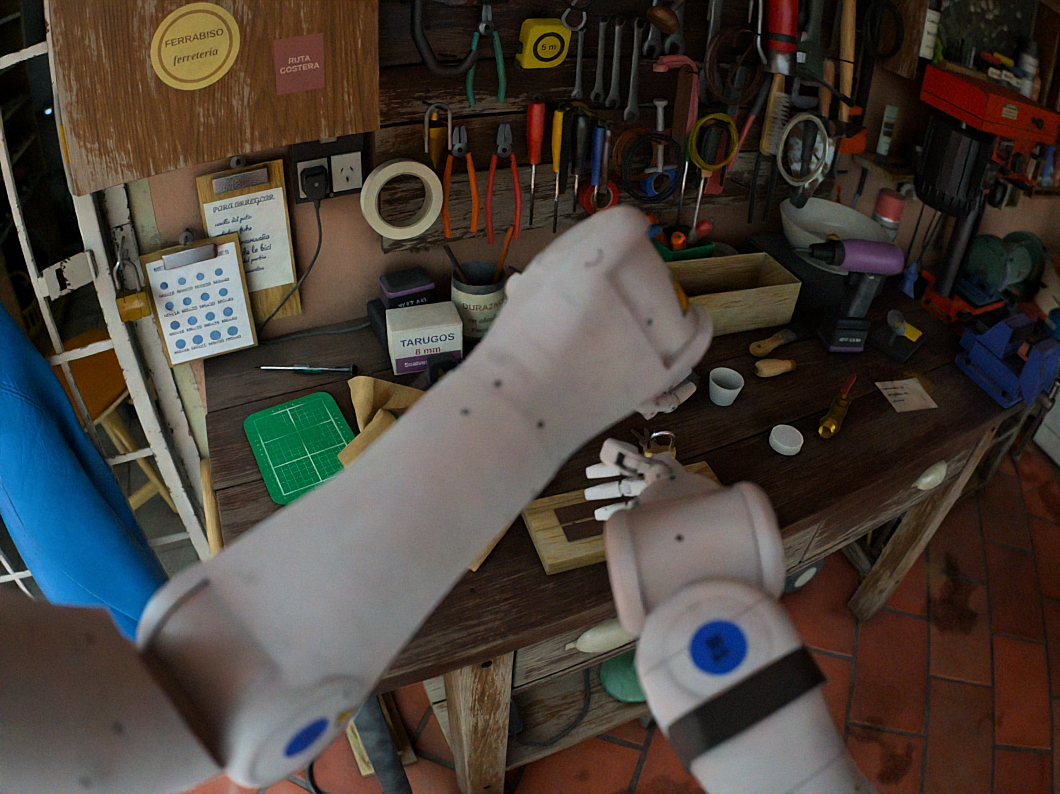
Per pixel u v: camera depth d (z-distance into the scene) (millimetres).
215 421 866
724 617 320
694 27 944
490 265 1027
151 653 271
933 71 985
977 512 1821
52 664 164
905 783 1163
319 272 995
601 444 878
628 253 371
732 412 941
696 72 893
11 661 146
